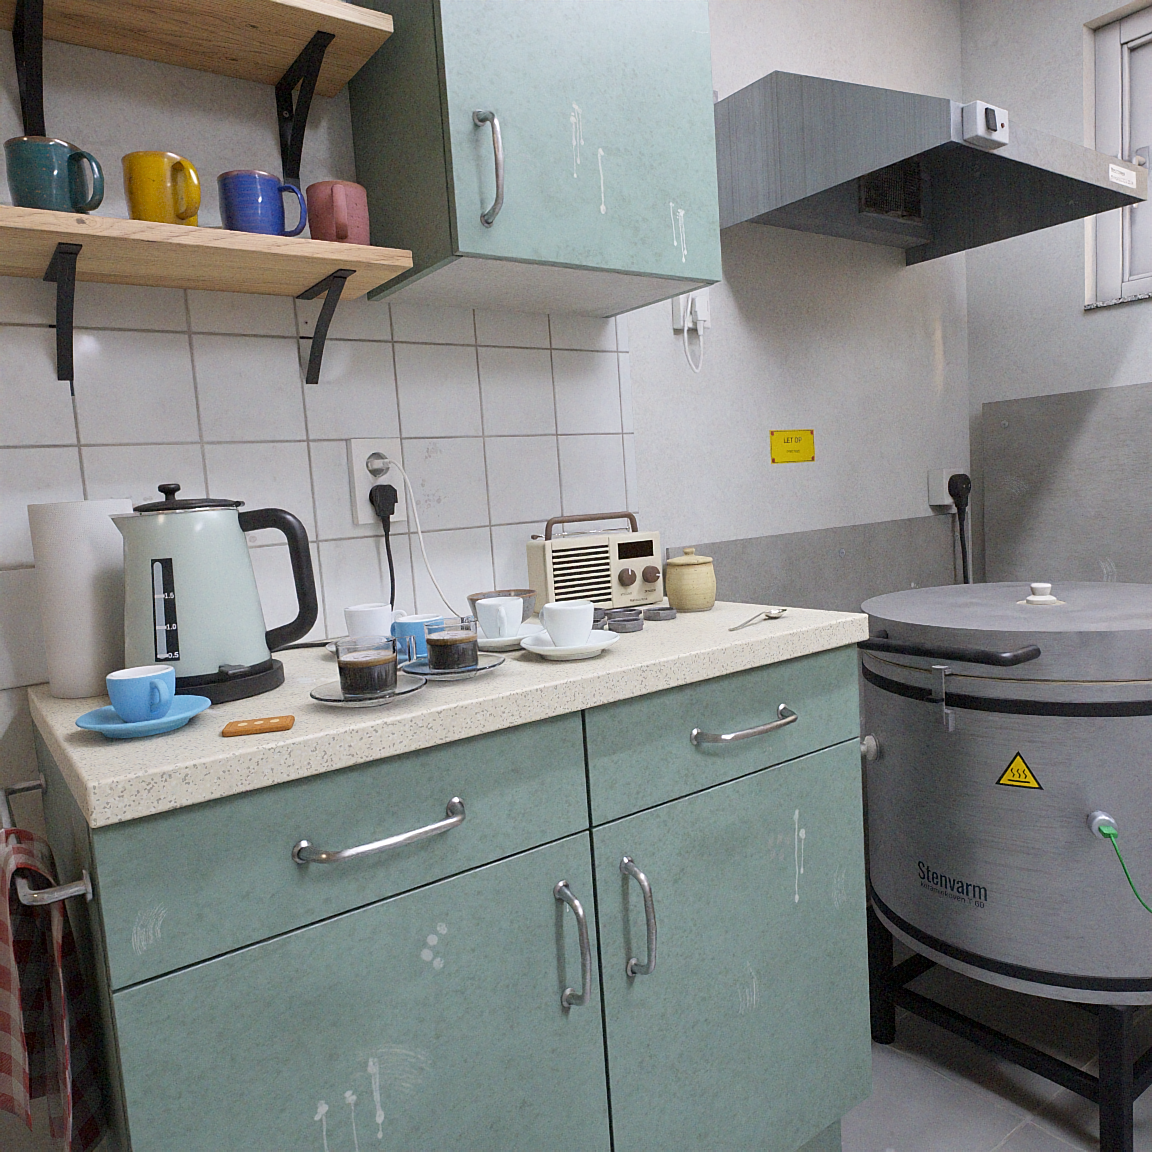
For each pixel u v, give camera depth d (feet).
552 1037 3.292
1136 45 6.691
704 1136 3.785
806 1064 4.164
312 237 3.992
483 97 3.804
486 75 3.808
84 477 3.848
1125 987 4.440
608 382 5.482
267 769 2.571
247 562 3.352
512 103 3.888
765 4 6.159
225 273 3.833
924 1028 5.775
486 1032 3.123
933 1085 5.237
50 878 2.562
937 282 7.484
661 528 5.806
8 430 3.676
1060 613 4.841
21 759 3.767
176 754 2.525
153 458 4.001
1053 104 6.995
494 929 3.124
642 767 3.493
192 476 4.101
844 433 6.855
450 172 3.754
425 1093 2.992
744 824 3.847
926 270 7.386
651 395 5.709
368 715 2.838
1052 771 4.426
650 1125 3.600
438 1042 3.012
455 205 3.753
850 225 6.411
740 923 3.859
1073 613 4.814
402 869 2.907
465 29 3.741
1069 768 4.394
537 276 4.285
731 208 5.705
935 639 4.728
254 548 4.281
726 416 6.108
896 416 7.231
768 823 3.937
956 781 4.723
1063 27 6.874
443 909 3.002
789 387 6.468
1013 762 4.509
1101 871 4.406
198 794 2.462
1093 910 4.435
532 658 3.629
